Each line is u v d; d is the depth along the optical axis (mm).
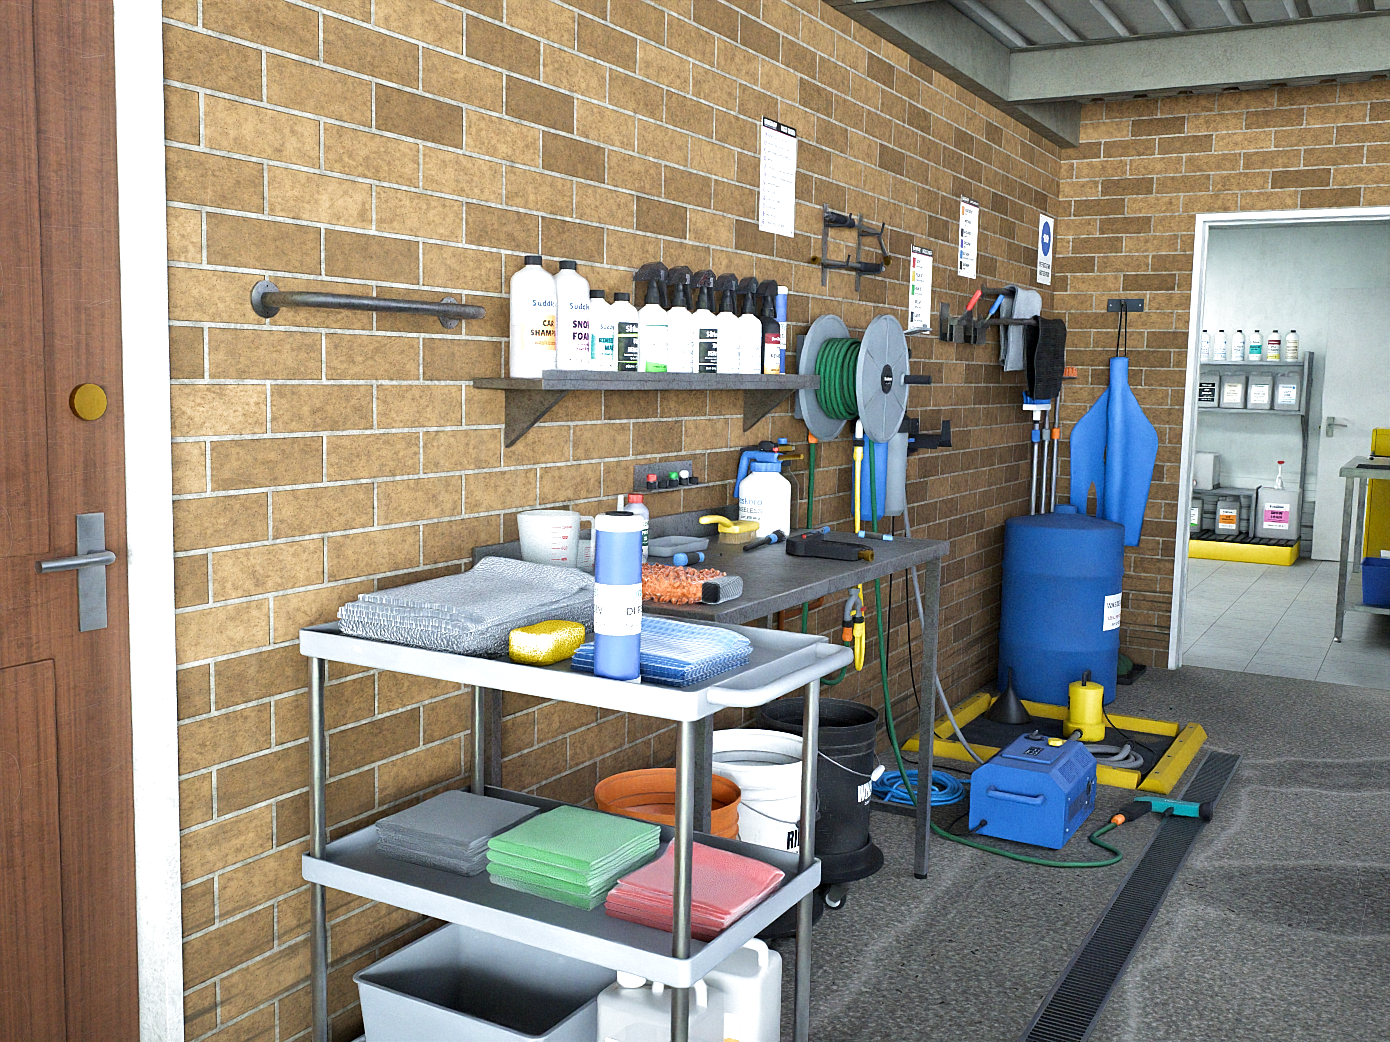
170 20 1887
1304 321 9931
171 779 1971
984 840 3763
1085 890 3412
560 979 2339
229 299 2014
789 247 3686
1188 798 4185
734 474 3498
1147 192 5913
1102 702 4816
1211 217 5789
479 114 2491
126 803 1978
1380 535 7846
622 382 2679
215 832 2066
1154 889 3438
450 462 2491
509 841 2075
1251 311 10108
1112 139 5969
